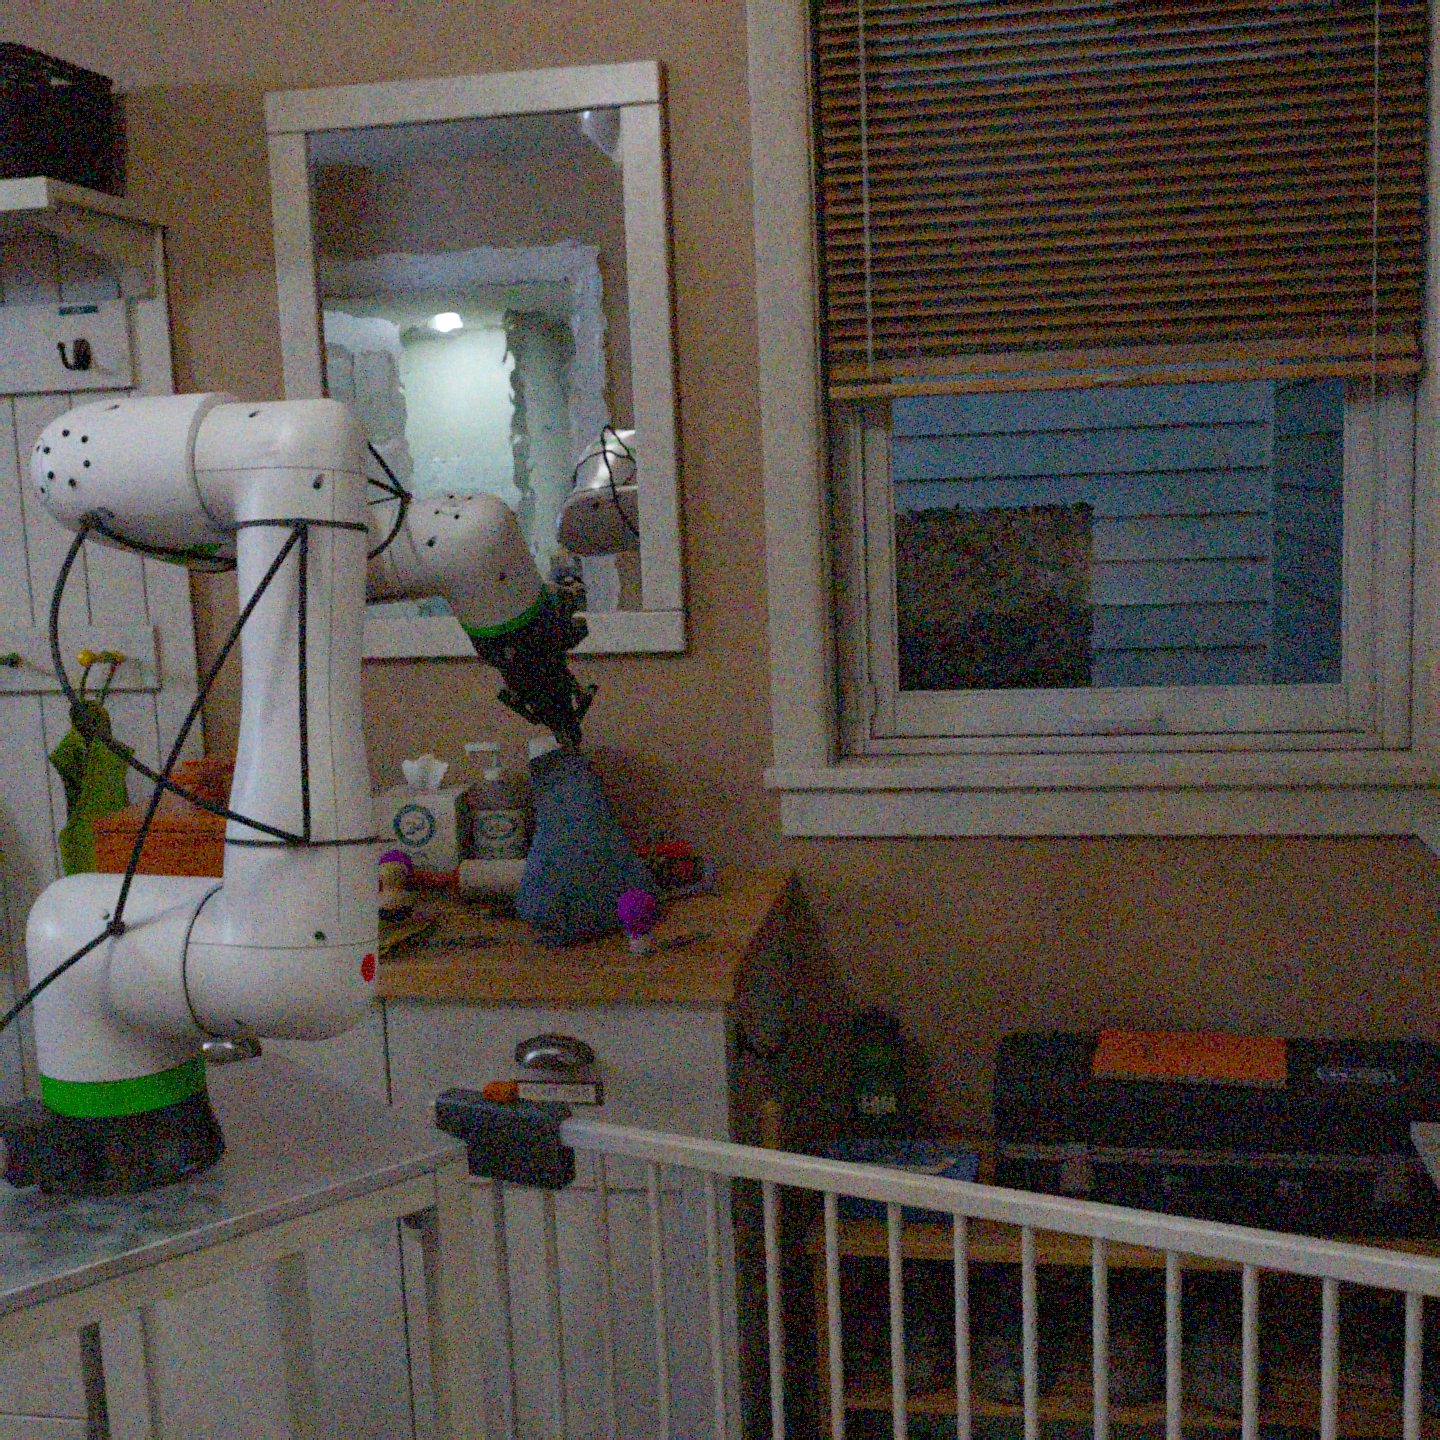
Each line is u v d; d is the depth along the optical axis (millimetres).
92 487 1439
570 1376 2061
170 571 2473
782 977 2365
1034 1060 2200
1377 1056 2162
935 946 2376
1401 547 2265
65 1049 1450
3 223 2320
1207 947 2310
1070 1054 2216
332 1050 2045
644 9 2261
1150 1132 2061
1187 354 2219
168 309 2434
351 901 1410
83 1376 2181
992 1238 2076
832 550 2396
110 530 1458
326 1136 1569
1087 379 2227
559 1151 1705
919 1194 1527
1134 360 2224
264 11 2350
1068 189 2217
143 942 1419
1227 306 2201
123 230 2328
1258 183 2159
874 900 2382
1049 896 2338
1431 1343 2176
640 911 1958
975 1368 2153
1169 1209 2071
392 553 1843
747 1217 2069
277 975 1388
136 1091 1459
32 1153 1443
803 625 2326
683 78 2265
